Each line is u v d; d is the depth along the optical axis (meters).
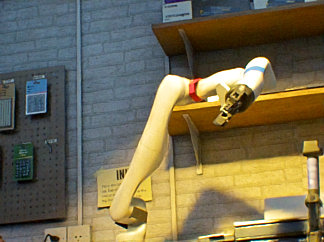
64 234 3.354
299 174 3.263
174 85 2.935
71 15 3.698
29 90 3.571
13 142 3.537
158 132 2.964
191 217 3.299
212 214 3.285
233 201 3.284
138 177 2.989
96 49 3.619
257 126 3.359
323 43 3.412
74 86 3.585
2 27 3.752
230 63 3.469
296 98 3.119
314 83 3.366
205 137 3.391
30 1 3.765
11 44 3.715
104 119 3.508
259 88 2.692
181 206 3.321
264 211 3.098
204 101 3.295
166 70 3.508
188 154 3.383
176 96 2.934
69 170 3.469
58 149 3.484
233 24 3.305
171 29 3.321
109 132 3.485
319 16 3.275
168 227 3.305
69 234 3.349
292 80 3.390
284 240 2.728
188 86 2.965
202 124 3.310
